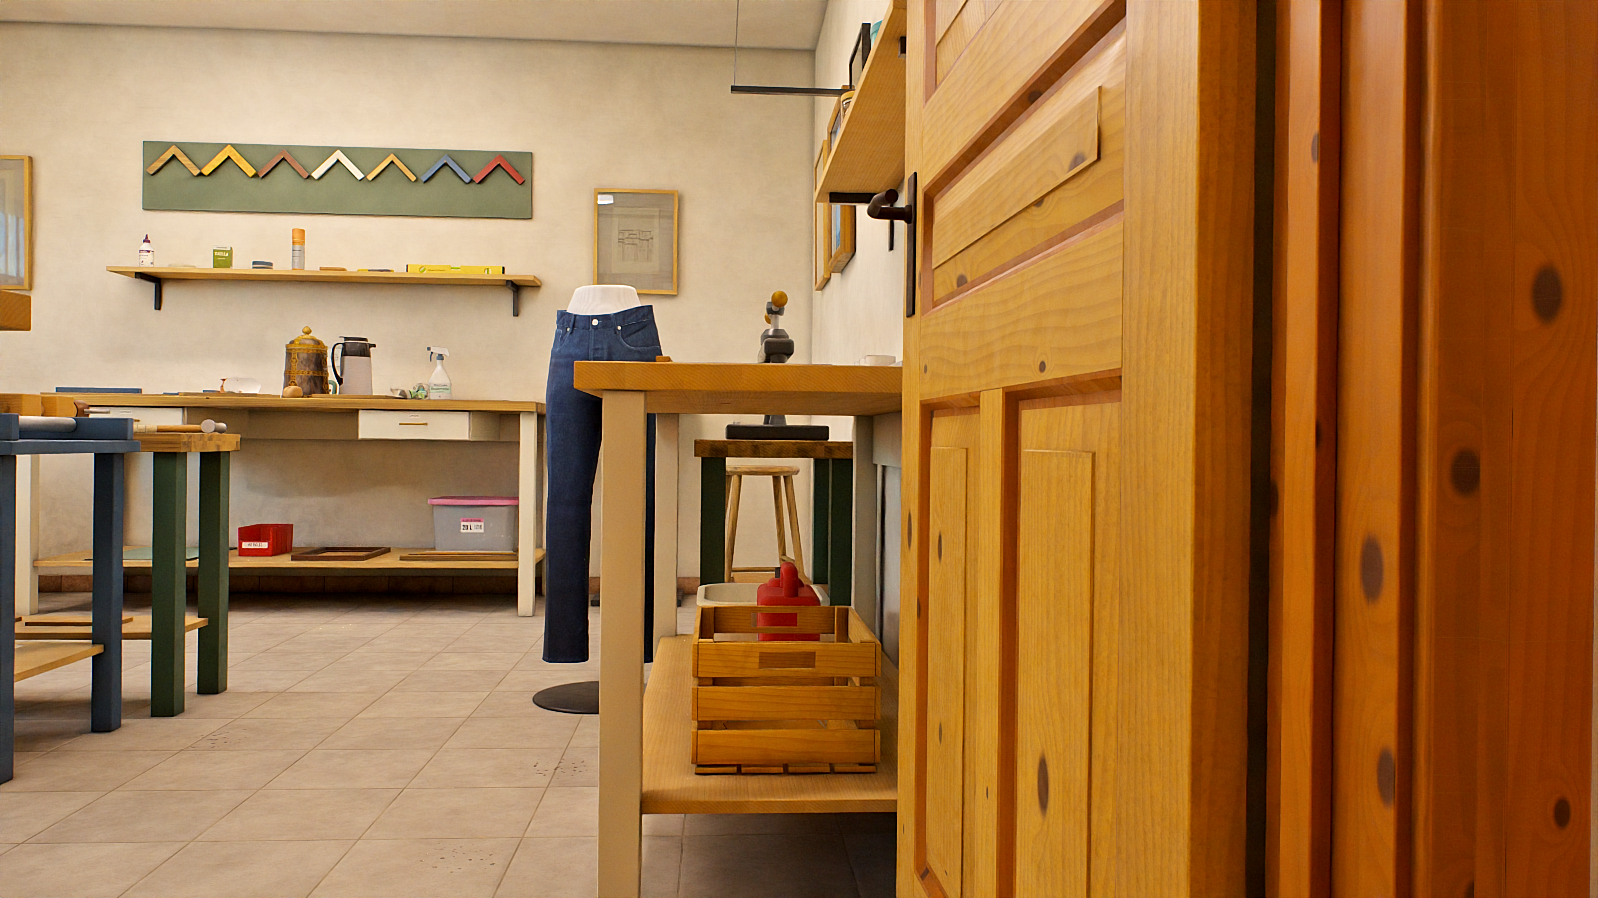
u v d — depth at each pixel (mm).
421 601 4994
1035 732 909
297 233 5088
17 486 4471
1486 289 495
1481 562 496
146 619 3126
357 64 5237
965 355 1139
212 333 5198
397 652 3811
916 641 1358
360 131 5239
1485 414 495
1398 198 510
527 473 4605
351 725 2844
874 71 1929
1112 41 789
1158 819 671
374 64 5243
